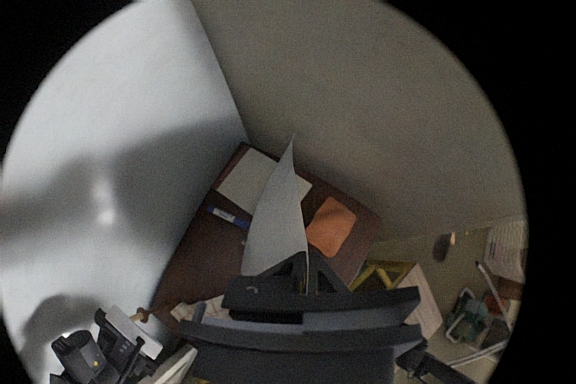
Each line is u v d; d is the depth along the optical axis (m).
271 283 0.084
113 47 0.088
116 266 0.328
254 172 0.491
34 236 0.120
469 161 0.133
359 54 0.126
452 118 0.109
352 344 0.056
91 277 0.263
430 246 0.868
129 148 0.229
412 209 0.370
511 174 0.072
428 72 0.085
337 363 0.056
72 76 0.073
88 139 0.150
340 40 0.119
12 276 0.087
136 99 0.180
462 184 0.177
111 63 0.104
